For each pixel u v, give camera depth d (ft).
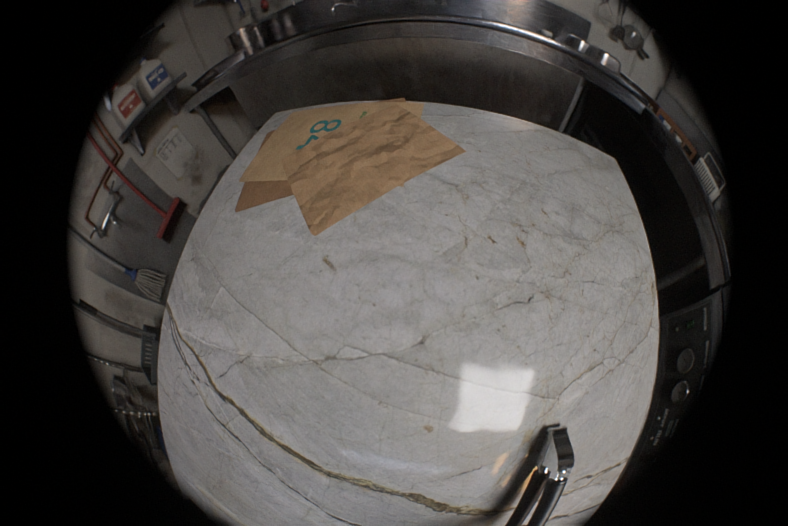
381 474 0.423
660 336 0.709
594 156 1.003
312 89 1.943
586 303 0.624
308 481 0.384
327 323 0.692
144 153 1.299
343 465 0.441
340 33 1.262
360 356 0.637
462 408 0.532
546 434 0.404
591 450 0.294
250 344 0.657
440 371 0.598
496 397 0.534
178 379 0.530
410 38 1.296
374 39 1.338
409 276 0.748
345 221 0.868
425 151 1.012
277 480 0.360
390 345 0.649
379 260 0.782
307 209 0.910
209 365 0.599
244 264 0.819
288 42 1.268
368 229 0.843
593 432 0.347
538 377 0.540
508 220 0.816
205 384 0.551
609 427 0.322
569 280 0.678
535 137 1.067
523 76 1.352
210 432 0.421
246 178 1.078
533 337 0.608
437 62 1.500
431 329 0.663
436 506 0.322
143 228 1.638
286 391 0.578
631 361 0.444
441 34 1.198
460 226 0.819
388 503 0.343
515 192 0.877
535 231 0.785
